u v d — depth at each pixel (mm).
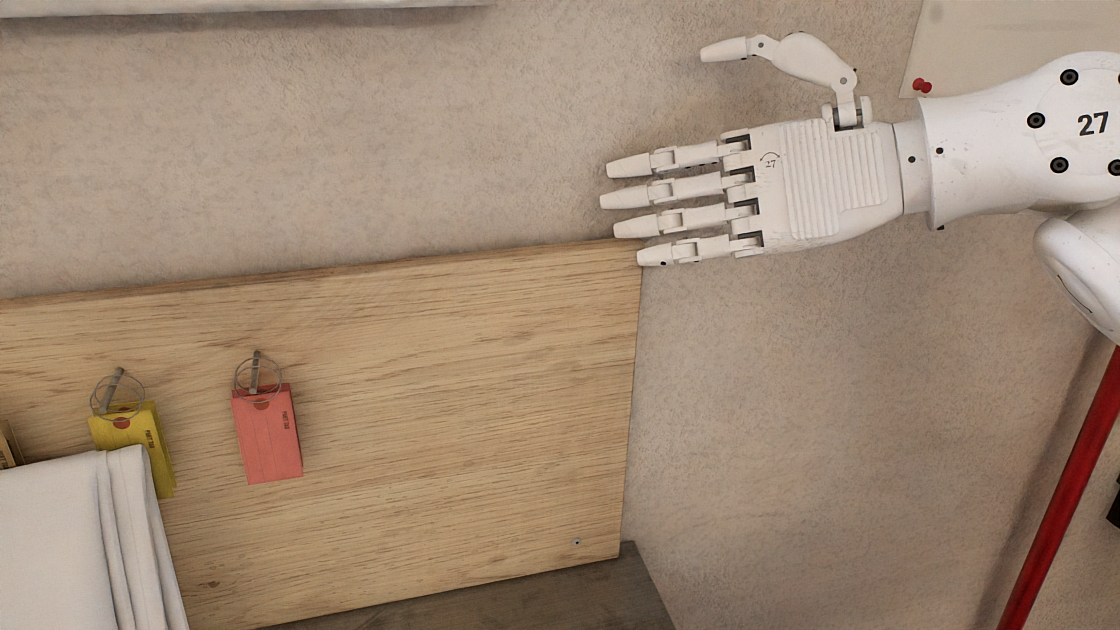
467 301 564
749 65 559
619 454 671
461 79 511
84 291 503
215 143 491
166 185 495
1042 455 863
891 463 803
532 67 520
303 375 558
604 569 720
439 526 657
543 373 611
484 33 502
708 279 637
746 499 772
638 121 557
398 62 496
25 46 441
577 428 645
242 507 597
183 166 493
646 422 692
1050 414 833
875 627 937
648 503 740
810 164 502
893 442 789
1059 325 771
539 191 563
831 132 500
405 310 554
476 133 531
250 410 530
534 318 585
